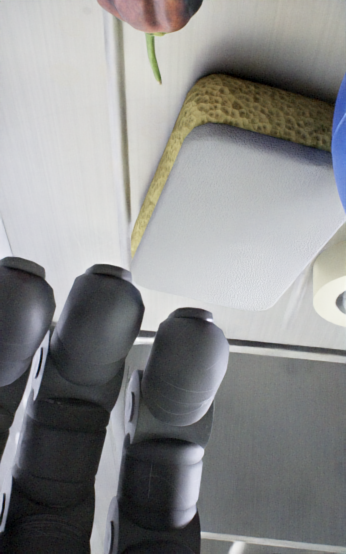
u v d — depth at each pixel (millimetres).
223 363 126
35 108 281
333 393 985
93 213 337
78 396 133
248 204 267
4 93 276
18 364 118
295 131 249
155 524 133
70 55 256
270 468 932
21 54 258
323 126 252
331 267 335
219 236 287
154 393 129
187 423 133
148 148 295
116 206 331
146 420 132
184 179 258
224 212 273
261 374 996
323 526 897
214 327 128
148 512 133
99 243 359
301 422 963
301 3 228
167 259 305
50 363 130
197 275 314
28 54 258
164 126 283
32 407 133
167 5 198
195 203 270
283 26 237
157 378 127
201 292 326
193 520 138
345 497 915
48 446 131
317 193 258
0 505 138
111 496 777
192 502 137
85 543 131
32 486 132
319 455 941
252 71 254
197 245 294
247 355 1010
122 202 325
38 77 267
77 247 364
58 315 430
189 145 244
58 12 241
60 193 327
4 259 115
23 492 133
